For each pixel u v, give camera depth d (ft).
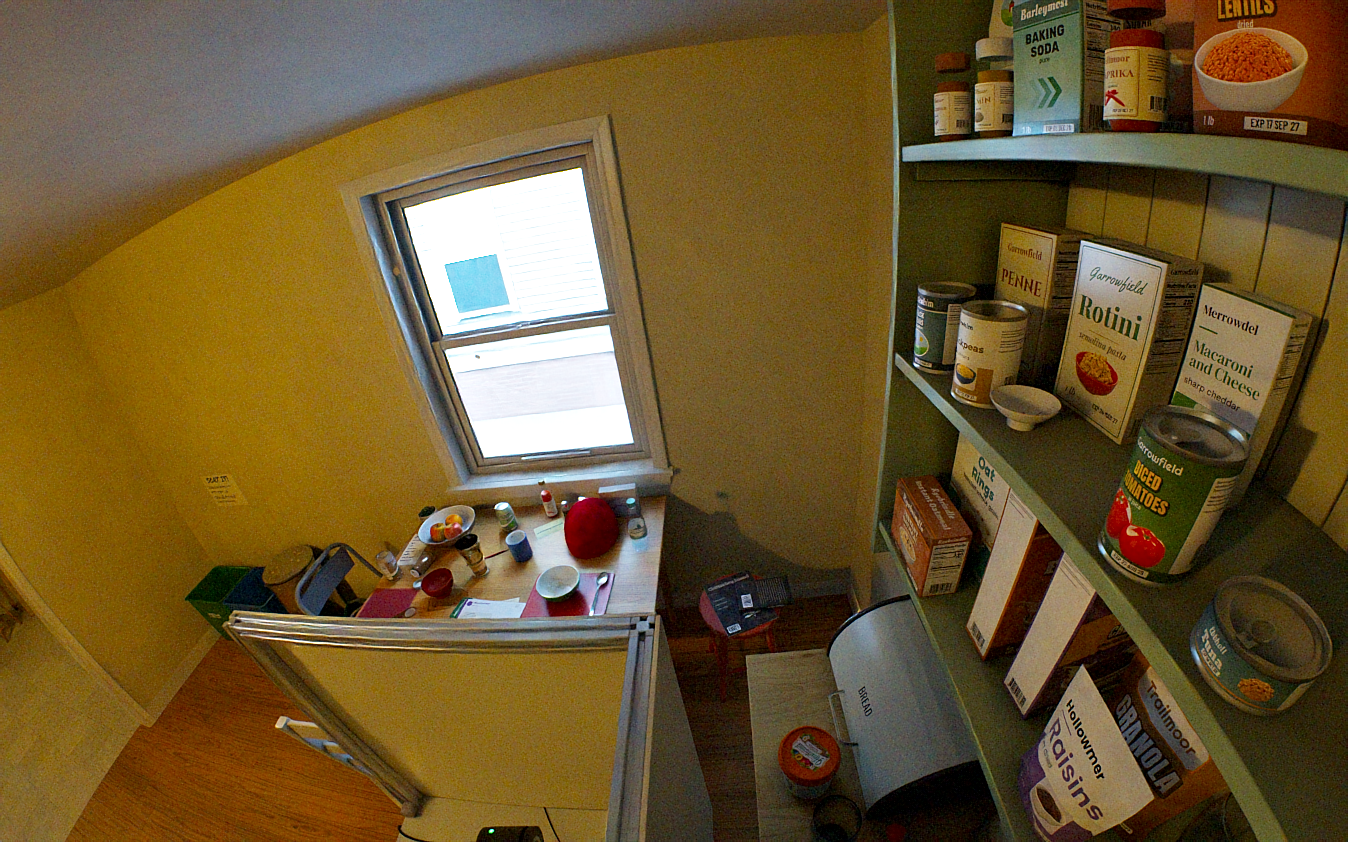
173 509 7.287
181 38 1.362
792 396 5.832
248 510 7.217
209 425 6.331
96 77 1.202
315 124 3.649
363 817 4.889
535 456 6.690
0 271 2.555
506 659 1.988
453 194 5.101
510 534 5.654
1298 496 0.887
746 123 4.354
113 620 5.586
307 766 5.488
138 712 5.560
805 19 3.444
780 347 5.522
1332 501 0.765
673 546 7.123
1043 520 1.182
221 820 4.521
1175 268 1.036
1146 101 0.682
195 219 4.716
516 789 2.796
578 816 2.882
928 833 2.220
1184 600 0.802
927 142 1.775
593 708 2.173
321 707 2.348
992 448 1.444
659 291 5.239
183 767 5.154
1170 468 0.765
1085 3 0.772
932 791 2.189
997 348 1.545
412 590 5.358
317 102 3.093
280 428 6.305
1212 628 0.647
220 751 5.532
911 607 3.038
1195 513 0.745
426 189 4.915
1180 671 0.676
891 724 2.491
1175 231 1.271
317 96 2.961
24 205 1.810
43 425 4.725
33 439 4.525
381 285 5.203
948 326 1.858
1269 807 0.396
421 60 2.968
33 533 4.364
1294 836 0.331
